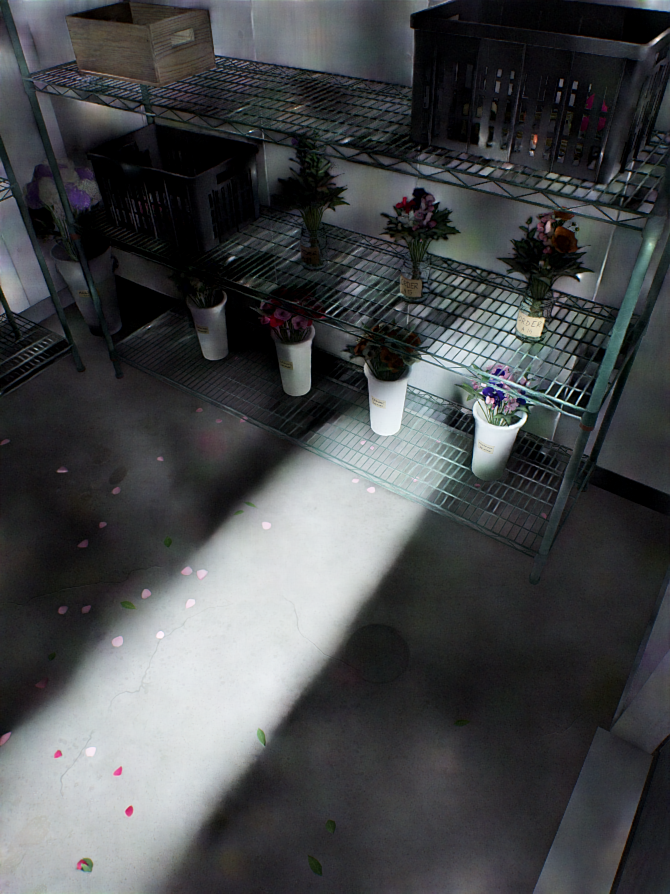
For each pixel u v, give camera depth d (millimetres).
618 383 1829
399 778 1506
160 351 2530
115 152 2553
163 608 1852
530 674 1686
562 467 2194
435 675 1690
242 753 1554
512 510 1913
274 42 1860
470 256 1917
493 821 1435
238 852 1400
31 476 2242
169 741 1578
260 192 2241
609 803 1451
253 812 1458
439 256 1945
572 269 1489
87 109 2495
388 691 1661
